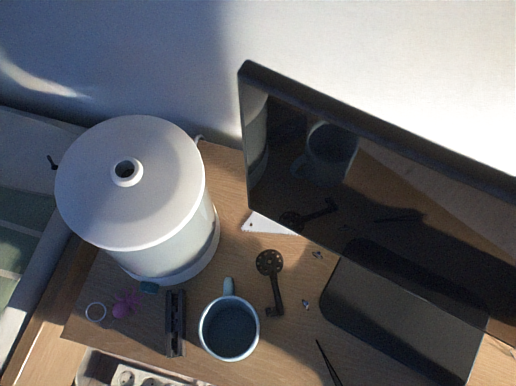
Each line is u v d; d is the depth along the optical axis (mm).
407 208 423
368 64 575
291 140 425
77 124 1015
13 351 790
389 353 669
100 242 494
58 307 824
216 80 701
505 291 468
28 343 779
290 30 559
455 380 655
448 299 568
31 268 791
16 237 762
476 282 484
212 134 870
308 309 689
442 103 604
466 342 674
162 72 725
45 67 823
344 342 687
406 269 555
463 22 482
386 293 701
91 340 692
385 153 364
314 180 473
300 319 700
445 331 680
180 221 503
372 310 691
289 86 372
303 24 544
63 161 531
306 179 481
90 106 913
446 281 523
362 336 677
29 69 848
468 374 658
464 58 525
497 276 448
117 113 907
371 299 697
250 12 552
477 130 635
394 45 535
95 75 796
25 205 788
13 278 745
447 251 457
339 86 630
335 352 682
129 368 1125
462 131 646
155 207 499
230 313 698
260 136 451
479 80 549
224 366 676
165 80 744
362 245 562
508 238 380
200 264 674
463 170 342
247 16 559
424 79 572
